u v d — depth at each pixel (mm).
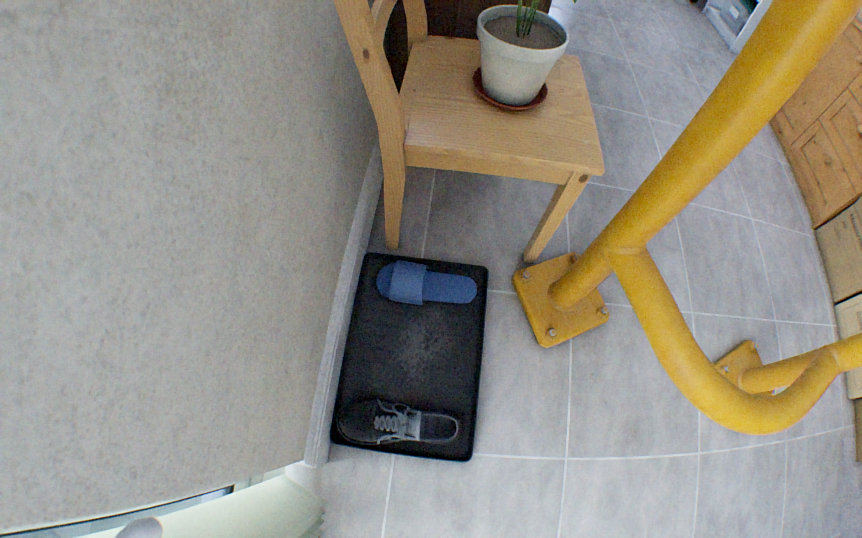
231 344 387
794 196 1237
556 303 939
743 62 278
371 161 988
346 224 848
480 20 556
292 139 485
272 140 427
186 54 236
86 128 159
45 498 120
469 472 799
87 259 178
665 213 499
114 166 191
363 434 774
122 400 212
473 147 626
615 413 861
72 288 166
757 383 785
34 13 93
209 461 335
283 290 530
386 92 518
